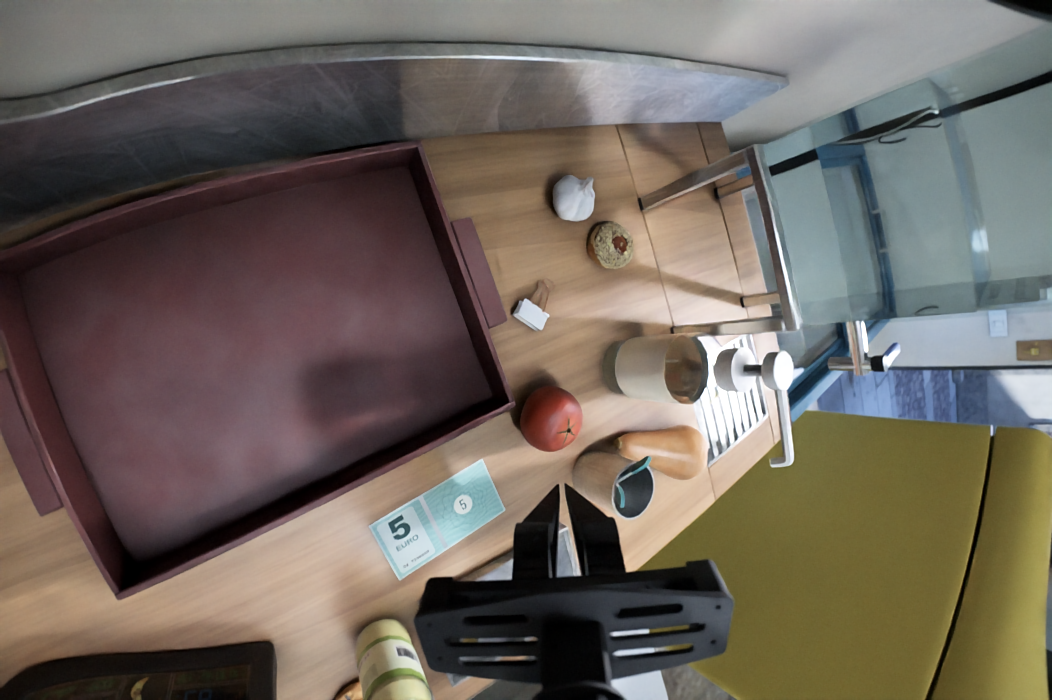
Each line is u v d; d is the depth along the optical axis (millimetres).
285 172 272
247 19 172
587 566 189
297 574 296
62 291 219
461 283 343
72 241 210
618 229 438
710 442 554
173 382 258
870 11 333
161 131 206
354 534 320
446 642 173
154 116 190
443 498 360
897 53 470
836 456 966
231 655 255
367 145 338
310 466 302
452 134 374
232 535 252
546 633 161
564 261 436
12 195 173
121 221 225
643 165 505
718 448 580
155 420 250
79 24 120
